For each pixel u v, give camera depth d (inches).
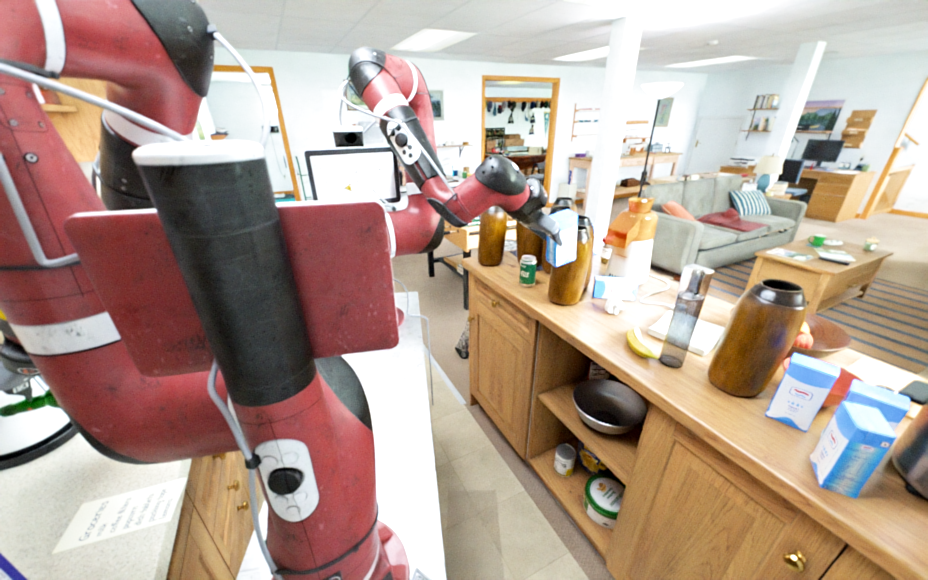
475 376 80.05
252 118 312.39
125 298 12.56
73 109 63.41
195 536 33.65
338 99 190.11
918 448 25.32
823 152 238.02
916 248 182.49
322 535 16.08
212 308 11.23
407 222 41.23
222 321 11.43
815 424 31.60
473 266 66.81
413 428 32.39
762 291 31.30
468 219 33.66
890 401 25.68
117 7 13.04
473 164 237.72
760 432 30.89
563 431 68.36
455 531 60.43
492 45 167.46
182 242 10.31
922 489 24.97
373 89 33.16
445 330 118.19
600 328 46.49
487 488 67.38
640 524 43.25
